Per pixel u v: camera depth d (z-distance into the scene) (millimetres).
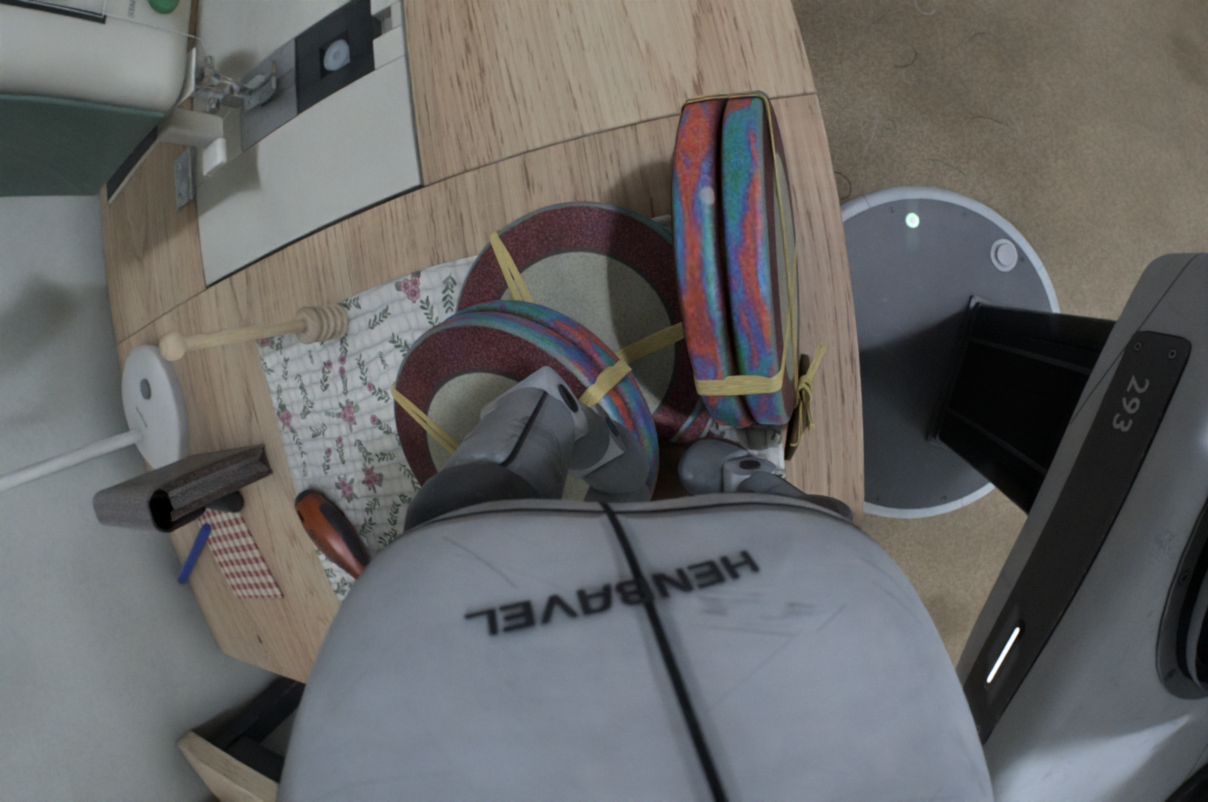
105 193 304
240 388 292
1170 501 91
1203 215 543
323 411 272
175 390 310
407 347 245
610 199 202
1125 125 571
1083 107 598
